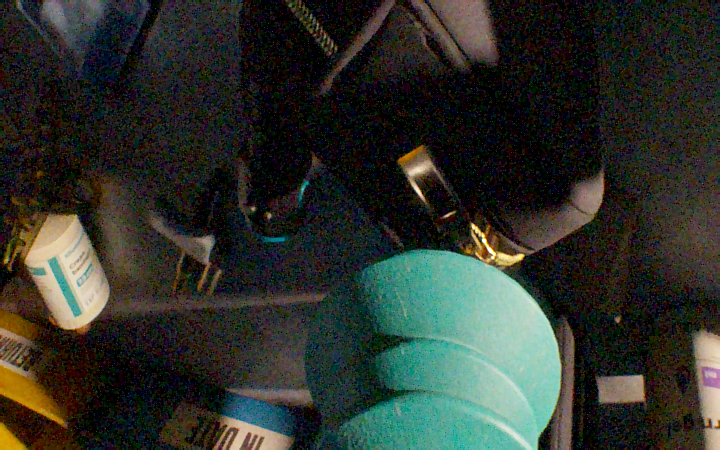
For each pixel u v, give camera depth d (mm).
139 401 466
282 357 396
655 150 197
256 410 439
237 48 245
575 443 218
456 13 101
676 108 185
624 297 243
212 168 301
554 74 125
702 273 219
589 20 180
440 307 51
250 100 216
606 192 198
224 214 321
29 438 702
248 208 251
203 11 240
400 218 129
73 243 364
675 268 223
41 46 297
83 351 523
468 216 119
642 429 291
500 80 105
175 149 304
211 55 253
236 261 346
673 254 220
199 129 286
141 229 368
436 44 100
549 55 128
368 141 119
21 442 694
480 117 106
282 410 435
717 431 187
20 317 571
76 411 469
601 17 178
